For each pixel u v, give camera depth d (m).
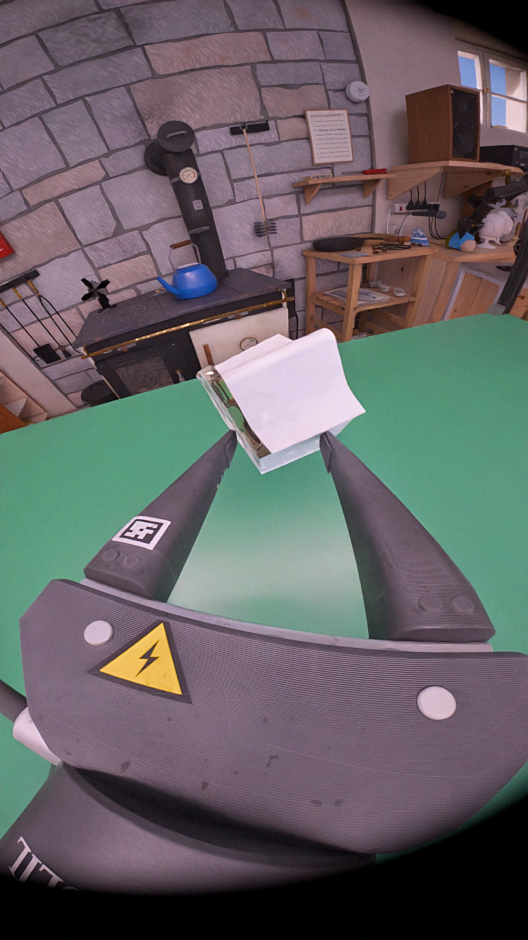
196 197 0.738
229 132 0.659
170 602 0.239
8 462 0.511
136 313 0.953
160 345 0.914
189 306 0.836
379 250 0.866
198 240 0.889
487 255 0.708
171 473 0.369
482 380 0.303
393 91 0.391
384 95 0.420
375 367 0.400
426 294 0.995
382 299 1.037
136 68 0.409
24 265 1.076
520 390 0.264
